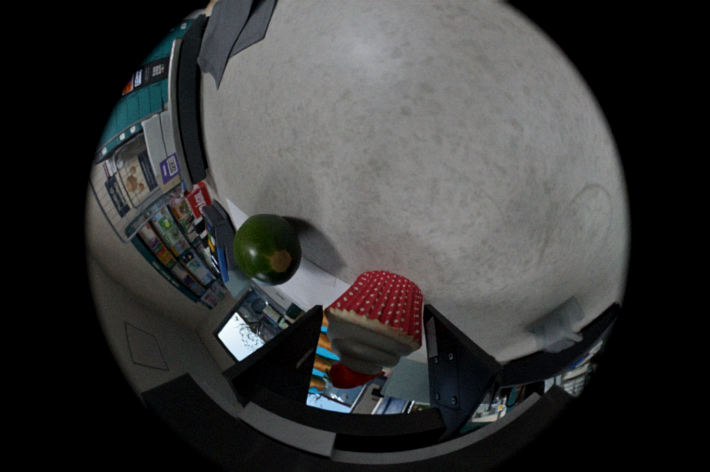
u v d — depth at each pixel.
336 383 0.054
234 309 2.196
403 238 0.076
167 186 0.365
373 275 0.096
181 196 0.914
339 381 0.054
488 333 0.088
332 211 0.087
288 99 0.052
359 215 0.080
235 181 0.128
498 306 0.067
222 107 0.069
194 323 1.345
